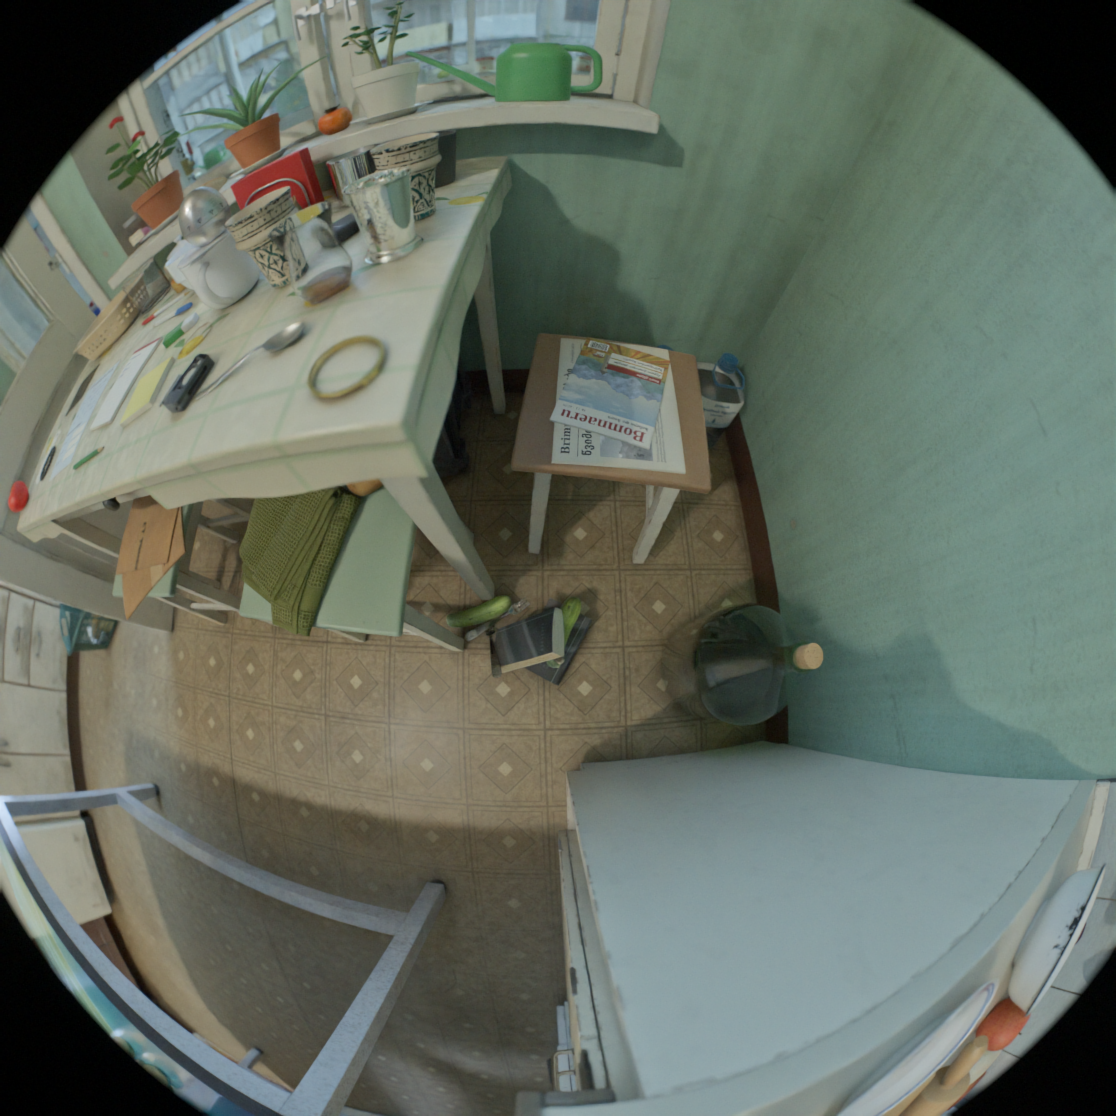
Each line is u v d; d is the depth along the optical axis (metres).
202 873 0.552
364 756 0.790
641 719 0.877
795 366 0.717
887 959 0.088
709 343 0.901
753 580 1.000
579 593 0.952
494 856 0.749
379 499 0.516
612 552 0.989
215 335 0.229
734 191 0.451
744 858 0.298
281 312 0.236
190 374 0.197
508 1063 0.471
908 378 0.404
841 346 0.548
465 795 0.790
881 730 0.486
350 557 0.488
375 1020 0.212
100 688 0.646
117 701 0.659
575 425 0.564
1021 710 0.216
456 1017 0.543
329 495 0.468
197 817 0.626
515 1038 0.528
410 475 0.262
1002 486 0.265
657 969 0.153
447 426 0.801
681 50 0.162
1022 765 0.190
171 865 0.515
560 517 1.005
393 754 0.801
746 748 0.820
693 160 0.398
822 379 0.632
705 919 0.206
